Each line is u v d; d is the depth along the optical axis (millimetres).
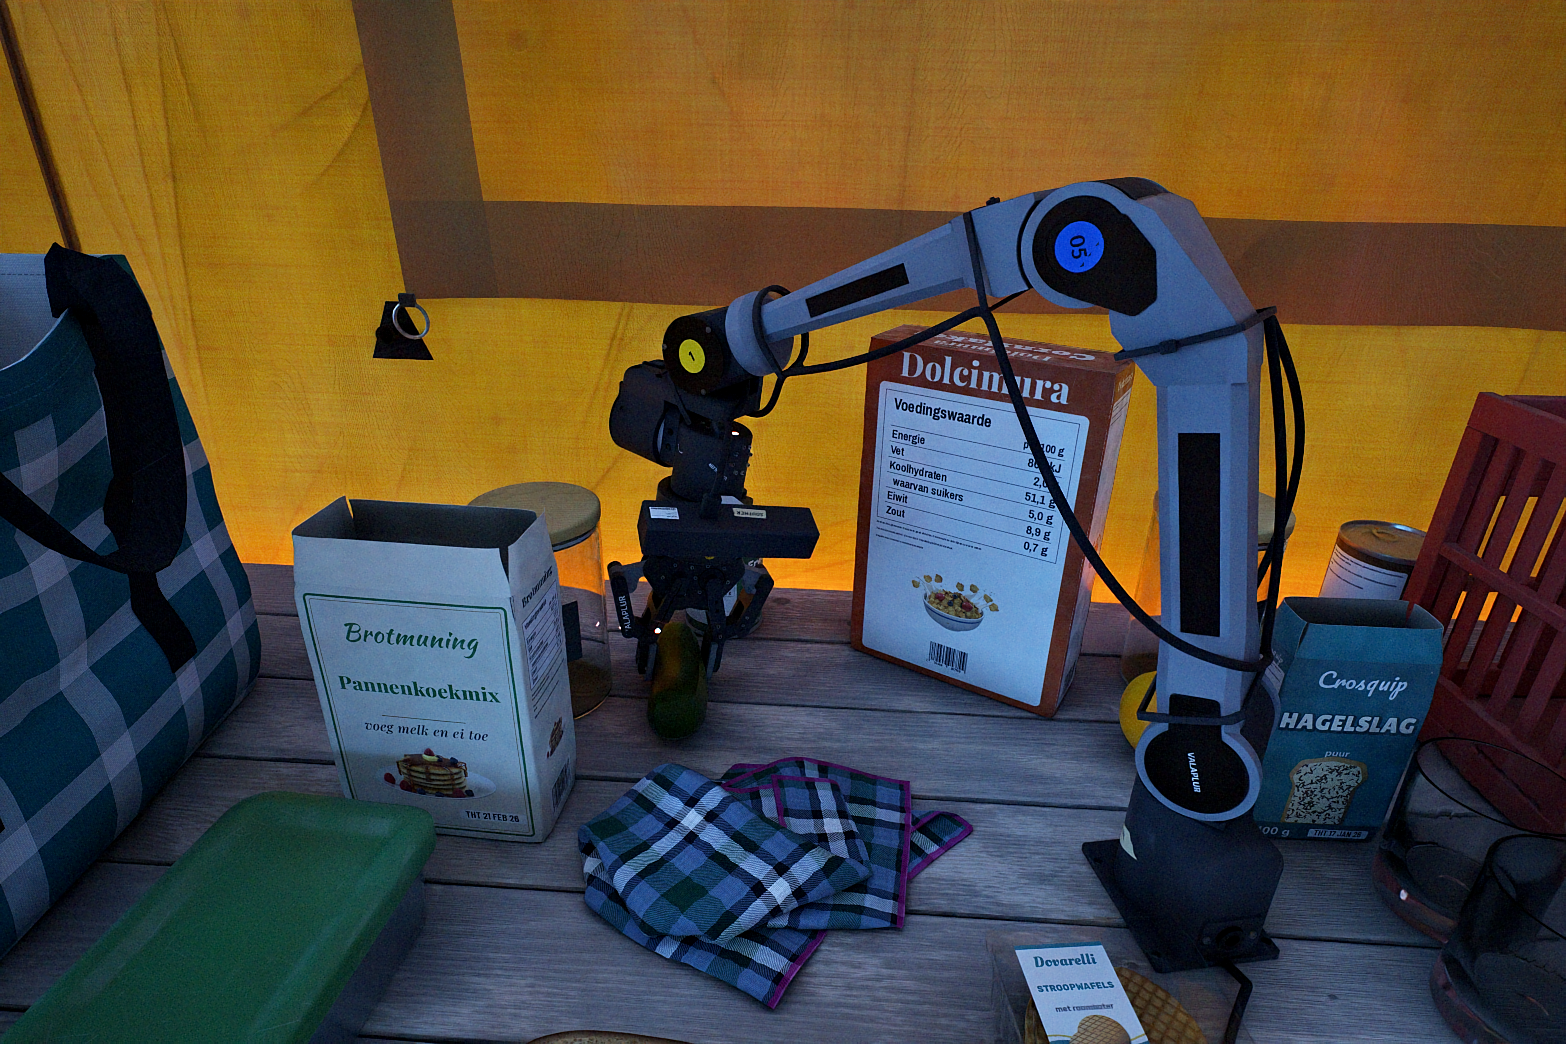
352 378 878
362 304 846
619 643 787
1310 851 572
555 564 550
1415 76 696
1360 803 564
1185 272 389
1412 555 731
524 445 895
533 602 515
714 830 532
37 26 761
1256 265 762
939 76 720
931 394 652
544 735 546
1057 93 720
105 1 748
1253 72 705
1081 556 631
